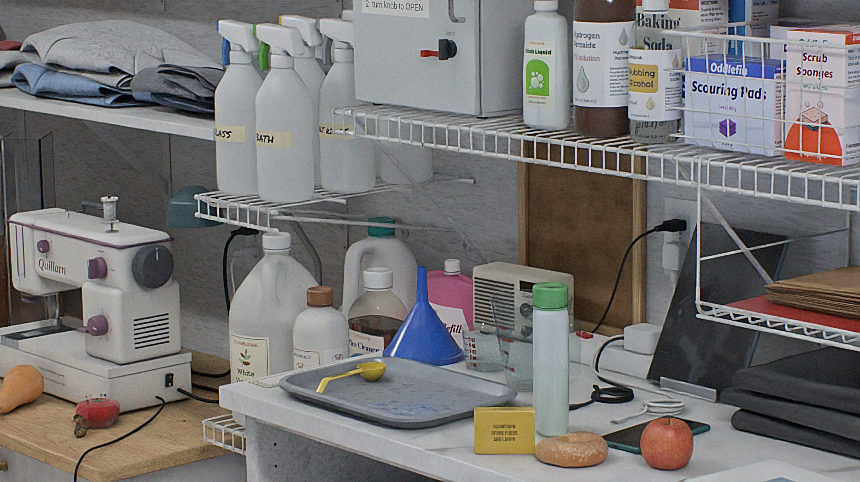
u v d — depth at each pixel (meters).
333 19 3.259
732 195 2.995
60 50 3.710
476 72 2.975
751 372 2.693
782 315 2.597
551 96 2.862
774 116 2.575
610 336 3.193
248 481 2.995
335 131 3.165
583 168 2.783
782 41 2.524
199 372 3.845
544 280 3.150
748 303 2.666
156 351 3.614
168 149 4.037
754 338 2.838
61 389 3.677
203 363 3.935
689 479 2.509
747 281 2.877
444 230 3.394
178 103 3.462
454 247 3.458
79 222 3.703
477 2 2.959
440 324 3.101
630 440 2.650
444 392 2.912
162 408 3.576
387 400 2.875
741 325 2.604
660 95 2.713
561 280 3.164
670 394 2.896
